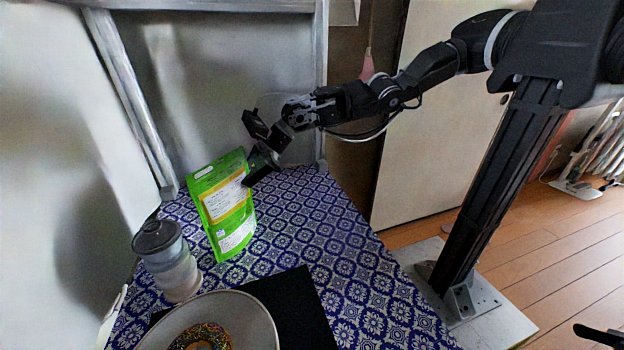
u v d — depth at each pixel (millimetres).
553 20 324
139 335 390
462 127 1284
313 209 671
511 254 1369
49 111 362
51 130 362
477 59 456
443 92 1104
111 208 468
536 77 372
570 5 305
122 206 514
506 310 655
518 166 423
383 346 373
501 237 1485
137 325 404
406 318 409
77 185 395
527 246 1419
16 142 309
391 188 1339
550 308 1097
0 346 241
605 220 1611
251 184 509
